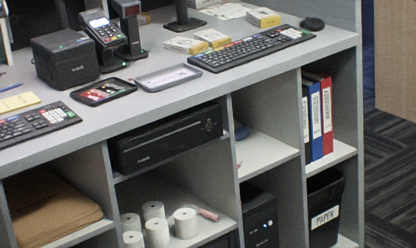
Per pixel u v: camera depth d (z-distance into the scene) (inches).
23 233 83.72
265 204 104.63
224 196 100.56
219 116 92.04
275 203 105.86
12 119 83.92
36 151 78.16
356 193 113.94
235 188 97.79
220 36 103.96
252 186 108.69
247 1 120.69
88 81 94.51
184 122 89.05
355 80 106.29
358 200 114.09
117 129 83.33
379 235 124.55
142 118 84.95
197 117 90.02
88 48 93.09
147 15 115.68
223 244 100.15
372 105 171.63
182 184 109.21
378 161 147.59
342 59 107.09
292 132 103.41
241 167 100.37
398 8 155.09
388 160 147.57
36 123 82.82
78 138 80.63
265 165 100.27
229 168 97.24
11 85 96.71
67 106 86.54
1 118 87.05
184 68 95.92
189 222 96.25
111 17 118.50
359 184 113.06
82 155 89.23
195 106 92.02
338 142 113.06
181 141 89.59
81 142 81.00
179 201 106.29
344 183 113.02
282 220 112.28
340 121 111.71
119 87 91.85
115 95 88.95
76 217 86.26
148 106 86.28
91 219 87.24
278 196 111.12
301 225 108.70
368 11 235.18
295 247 111.76
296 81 99.17
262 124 108.58
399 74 160.88
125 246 92.37
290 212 109.92
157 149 87.78
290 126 103.34
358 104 107.74
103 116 84.86
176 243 96.73
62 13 102.43
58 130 82.50
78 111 86.82
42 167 98.20
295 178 106.24
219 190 101.12
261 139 107.38
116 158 86.24
